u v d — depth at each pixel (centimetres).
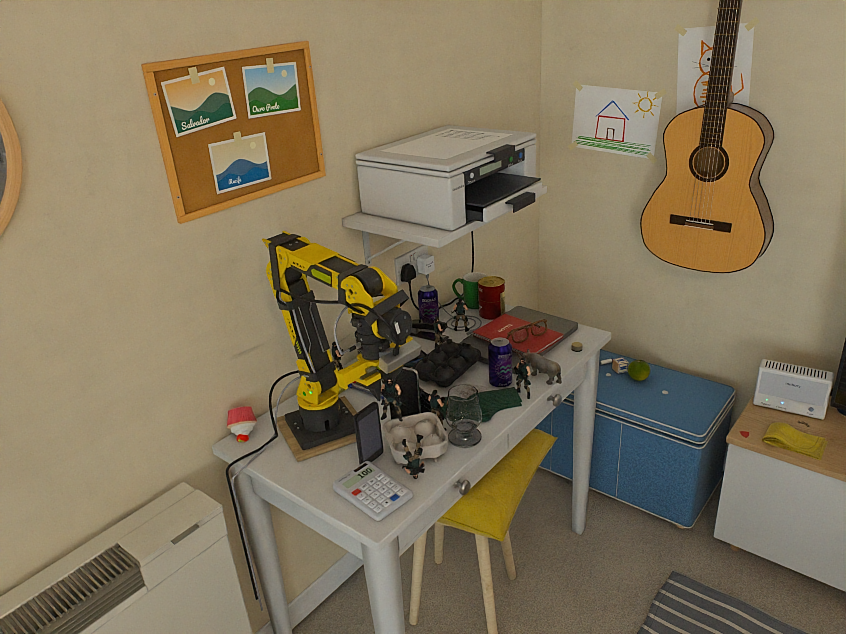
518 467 172.8
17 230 116.5
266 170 152.9
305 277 147.6
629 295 245.9
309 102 158.1
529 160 181.1
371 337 132.1
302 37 153.4
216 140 141.4
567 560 215.6
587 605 199.9
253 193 151.2
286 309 144.9
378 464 148.2
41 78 113.9
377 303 127.7
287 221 162.4
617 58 216.3
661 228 212.4
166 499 148.3
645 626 190.6
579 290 258.7
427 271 204.0
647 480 222.8
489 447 152.6
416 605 194.4
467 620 197.9
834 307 203.6
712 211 200.8
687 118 196.4
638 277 240.9
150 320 140.2
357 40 166.3
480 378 177.1
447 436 146.7
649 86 213.3
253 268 157.8
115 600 130.3
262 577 175.6
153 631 138.8
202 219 144.2
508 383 171.8
